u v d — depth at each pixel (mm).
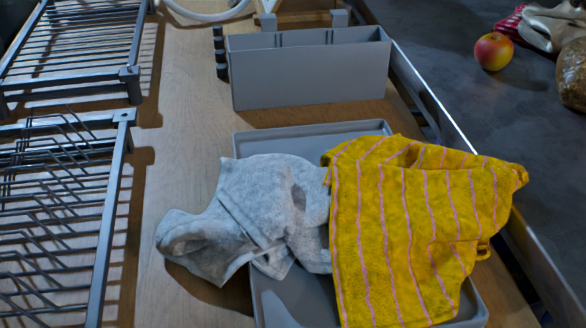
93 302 427
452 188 526
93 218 565
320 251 481
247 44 731
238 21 998
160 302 478
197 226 487
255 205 485
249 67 694
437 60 790
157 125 710
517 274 1247
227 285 495
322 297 464
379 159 585
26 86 699
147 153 659
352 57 712
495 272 509
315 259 477
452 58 797
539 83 741
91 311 420
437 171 539
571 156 600
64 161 645
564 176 569
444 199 514
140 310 470
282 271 483
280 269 485
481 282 499
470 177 530
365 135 603
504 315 468
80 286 447
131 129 702
